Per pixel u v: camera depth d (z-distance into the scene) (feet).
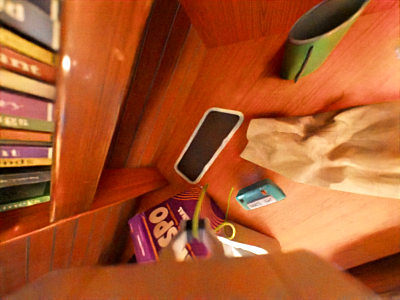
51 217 0.576
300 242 0.628
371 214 0.491
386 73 0.497
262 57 0.843
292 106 0.702
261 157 0.782
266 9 0.687
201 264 0.195
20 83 0.316
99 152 0.509
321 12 0.473
